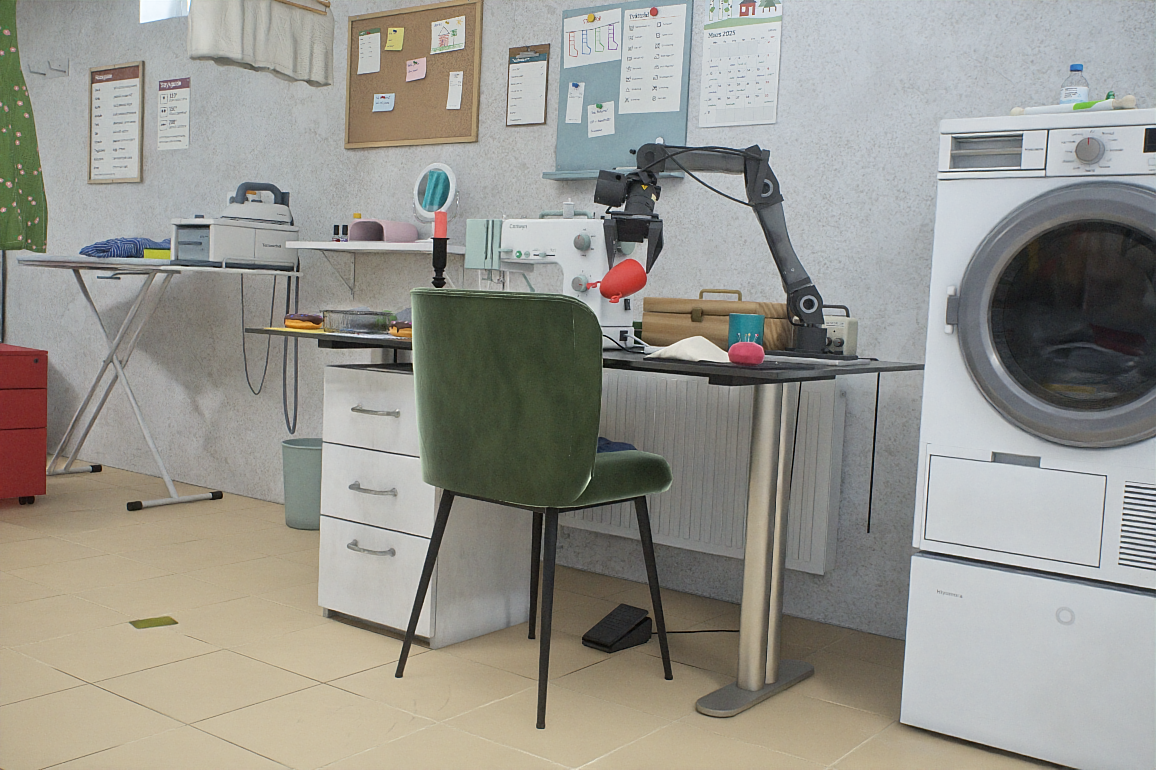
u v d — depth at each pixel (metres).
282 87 4.380
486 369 2.308
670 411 3.291
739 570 3.288
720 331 2.773
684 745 2.231
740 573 3.286
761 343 2.605
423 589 2.534
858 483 3.067
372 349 3.162
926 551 2.370
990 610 2.247
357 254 4.169
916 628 2.335
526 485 2.299
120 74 4.991
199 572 3.375
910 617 2.342
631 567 3.508
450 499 2.527
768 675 2.560
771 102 3.173
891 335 3.000
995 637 2.243
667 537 3.315
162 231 4.862
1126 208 2.040
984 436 2.242
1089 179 2.114
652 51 3.385
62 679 2.436
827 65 3.079
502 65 3.740
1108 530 2.115
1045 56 2.752
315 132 4.279
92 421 4.738
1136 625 2.092
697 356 2.232
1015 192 2.192
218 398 4.675
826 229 3.097
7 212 3.084
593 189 3.544
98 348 5.176
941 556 2.326
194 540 3.785
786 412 2.516
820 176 3.102
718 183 3.286
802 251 3.140
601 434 3.436
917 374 2.963
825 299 3.105
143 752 2.081
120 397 5.087
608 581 3.493
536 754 2.154
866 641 2.986
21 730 2.156
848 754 2.227
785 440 2.522
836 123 3.070
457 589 2.797
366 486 2.844
